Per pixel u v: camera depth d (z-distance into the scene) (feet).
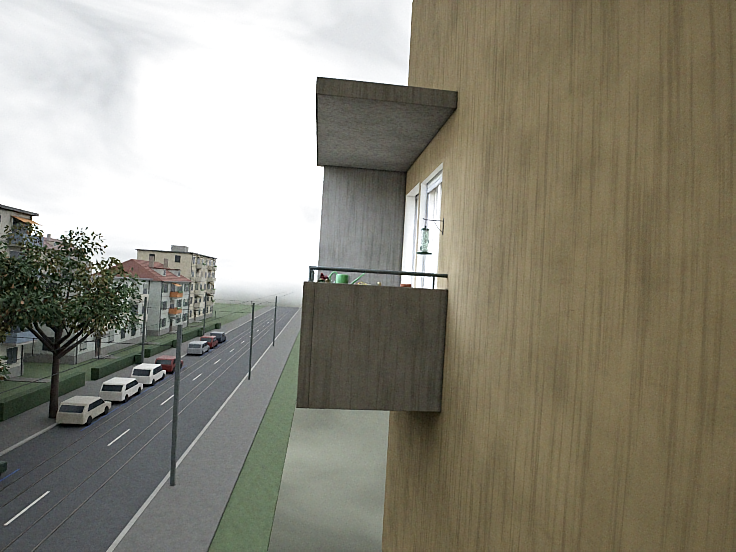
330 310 12.879
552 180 7.463
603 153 6.079
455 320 12.359
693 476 4.250
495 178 10.025
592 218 6.271
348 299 12.940
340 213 20.828
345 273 20.816
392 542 19.153
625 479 5.226
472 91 11.975
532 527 7.347
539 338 7.603
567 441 6.533
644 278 5.161
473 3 12.238
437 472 13.125
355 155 18.931
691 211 4.510
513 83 9.270
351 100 13.249
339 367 12.885
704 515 4.073
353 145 17.579
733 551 3.725
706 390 4.189
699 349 4.310
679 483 4.414
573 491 6.273
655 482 4.744
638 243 5.296
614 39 5.906
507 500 8.372
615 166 5.805
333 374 12.863
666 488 4.580
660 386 4.795
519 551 7.725
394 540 18.752
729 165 4.068
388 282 21.034
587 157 6.464
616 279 5.672
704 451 4.150
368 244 20.954
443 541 12.082
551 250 7.378
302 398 12.755
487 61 10.910
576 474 6.237
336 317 12.895
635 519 4.993
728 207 4.064
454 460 11.655
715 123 4.241
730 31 4.073
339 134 16.365
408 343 13.118
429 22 17.928
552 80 7.606
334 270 13.036
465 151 12.326
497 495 8.838
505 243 9.279
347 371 12.909
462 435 11.172
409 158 18.916
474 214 11.306
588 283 6.283
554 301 7.187
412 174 19.745
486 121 10.786
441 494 12.579
